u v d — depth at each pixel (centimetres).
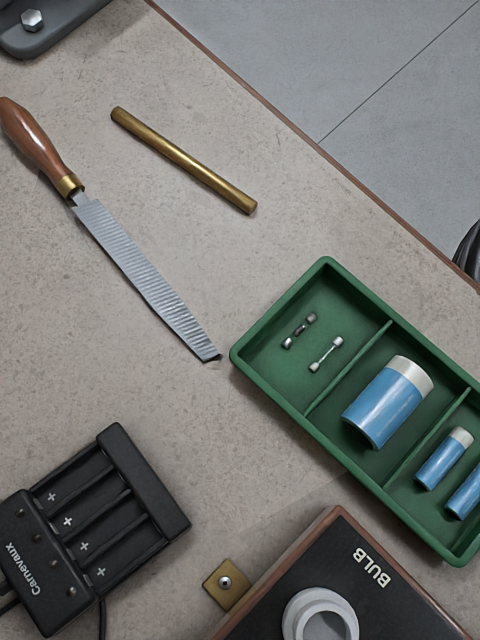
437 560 44.9
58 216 52.0
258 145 54.0
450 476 46.1
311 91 148.9
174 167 53.3
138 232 51.7
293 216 52.2
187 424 47.4
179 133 54.2
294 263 51.0
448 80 150.0
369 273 50.8
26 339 49.1
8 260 50.9
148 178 53.0
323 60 151.3
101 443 44.8
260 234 51.7
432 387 45.6
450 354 49.1
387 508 45.9
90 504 44.6
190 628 43.6
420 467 46.3
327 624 37.0
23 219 51.9
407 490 45.8
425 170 143.4
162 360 48.8
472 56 151.9
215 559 44.8
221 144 54.0
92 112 54.7
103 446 44.7
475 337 49.4
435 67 150.9
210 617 43.8
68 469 45.2
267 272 50.8
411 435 46.9
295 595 39.3
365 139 145.4
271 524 45.5
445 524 45.2
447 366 46.5
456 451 45.2
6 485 46.1
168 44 56.7
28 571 41.5
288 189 52.8
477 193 141.9
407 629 39.1
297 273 50.8
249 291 50.4
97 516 43.6
